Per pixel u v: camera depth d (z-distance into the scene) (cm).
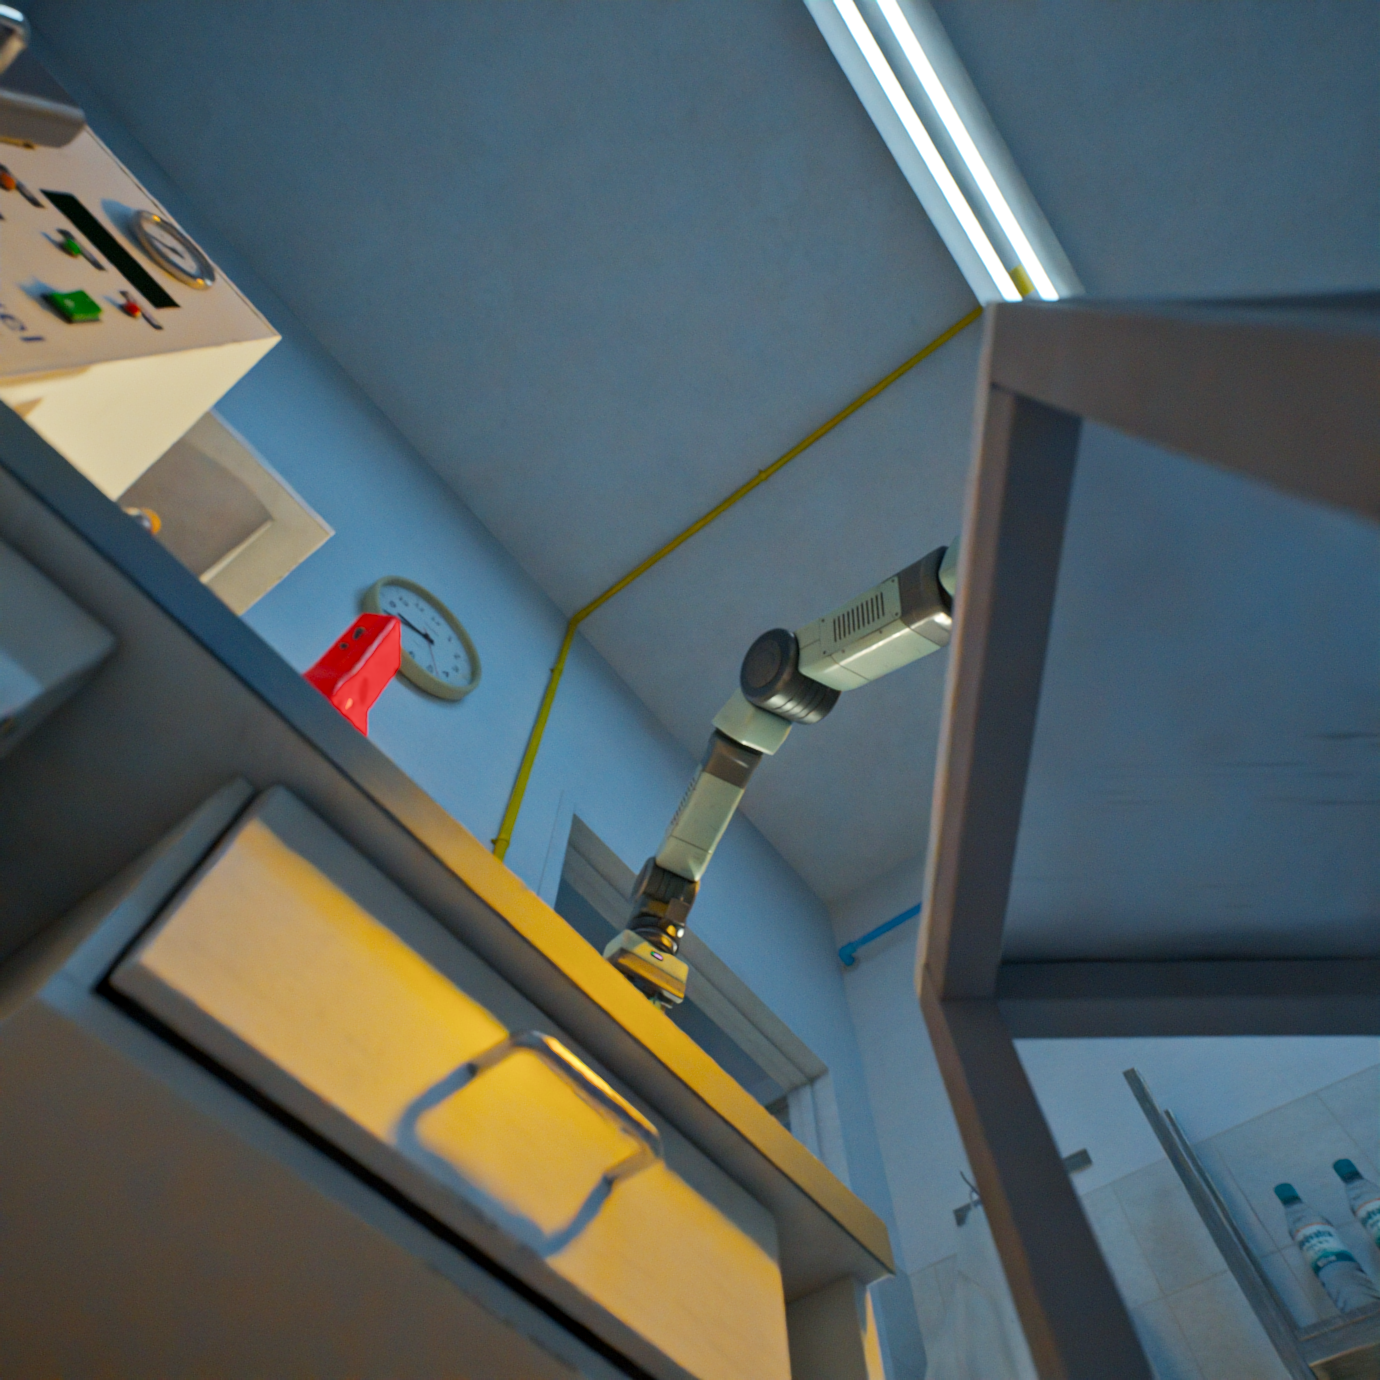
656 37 197.9
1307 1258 141.8
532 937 48.1
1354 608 45.7
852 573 250.1
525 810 171.7
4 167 56.9
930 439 234.8
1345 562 44.7
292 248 215.0
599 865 192.5
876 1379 54.9
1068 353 32.0
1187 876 52.7
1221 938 54.7
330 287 218.6
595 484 239.3
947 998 52.1
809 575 250.3
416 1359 39.0
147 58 199.5
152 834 45.0
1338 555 44.5
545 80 201.1
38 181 59.4
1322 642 46.5
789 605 254.0
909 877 283.1
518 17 196.3
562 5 195.5
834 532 245.2
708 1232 49.8
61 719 42.2
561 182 209.5
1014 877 52.7
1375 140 207.7
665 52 199.1
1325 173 210.2
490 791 165.2
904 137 202.1
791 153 207.3
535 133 205.3
